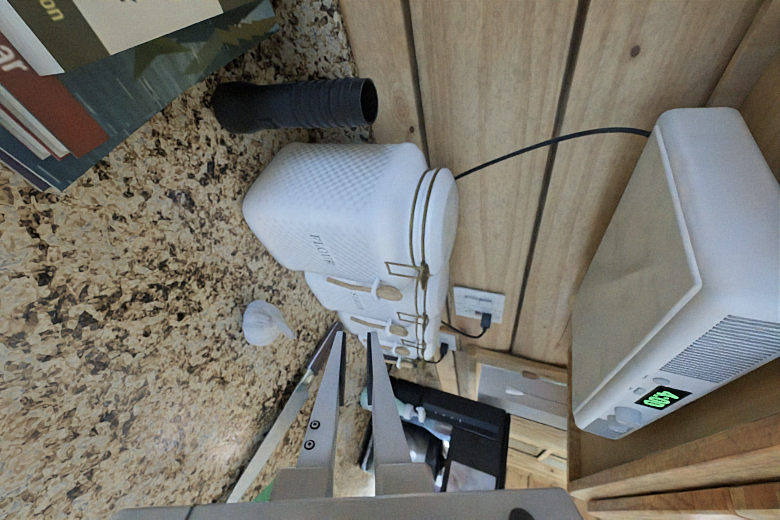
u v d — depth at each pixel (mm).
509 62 350
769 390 225
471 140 437
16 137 198
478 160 458
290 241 388
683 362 233
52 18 156
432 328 594
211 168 342
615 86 337
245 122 333
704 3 266
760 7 253
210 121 334
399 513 74
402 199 328
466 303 770
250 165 391
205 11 226
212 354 373
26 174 208
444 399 887
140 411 304
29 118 183
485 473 765
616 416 332
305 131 480
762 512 227
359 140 470
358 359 770
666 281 232
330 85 284
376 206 317
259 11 301
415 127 471
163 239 304
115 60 202
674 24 282
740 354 205
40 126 185
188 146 316
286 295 486
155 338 309
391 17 366
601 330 365
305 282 528
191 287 338
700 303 194
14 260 215
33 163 208
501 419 828
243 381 425
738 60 273
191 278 336
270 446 479
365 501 76
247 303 414
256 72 382
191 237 331
